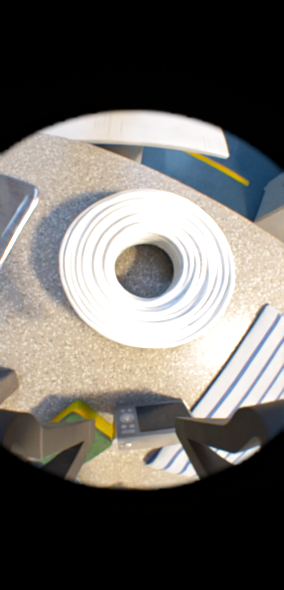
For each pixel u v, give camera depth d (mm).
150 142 277
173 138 280
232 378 222
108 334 162
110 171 210
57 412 210
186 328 161
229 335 227
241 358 223
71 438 66
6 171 198
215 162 1162
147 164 1121
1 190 196
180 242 166
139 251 215
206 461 61
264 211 1042
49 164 203
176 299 169
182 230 164
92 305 156
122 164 211
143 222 158
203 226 165
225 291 166
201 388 225
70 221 207
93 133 267
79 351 211
